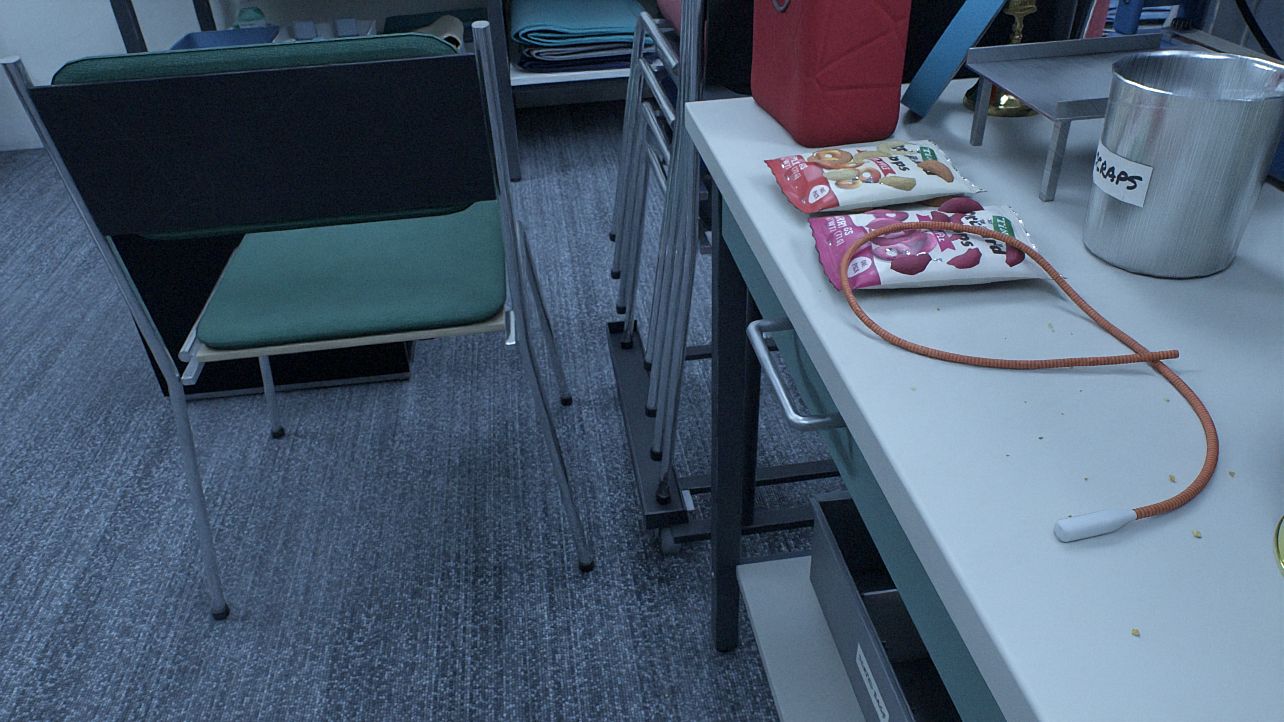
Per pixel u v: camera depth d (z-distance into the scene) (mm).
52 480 1644
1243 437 432
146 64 885
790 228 642
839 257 574
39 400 1860
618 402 1773
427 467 1632
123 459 1686
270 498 1579
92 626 1354
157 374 1787
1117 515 381
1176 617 346
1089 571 366
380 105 941
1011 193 676
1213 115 499
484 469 1620
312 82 915
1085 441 434
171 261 1666
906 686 1009
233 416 1786
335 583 1407
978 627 354
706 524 1333
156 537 1509
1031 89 672
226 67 897
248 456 1679
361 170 989
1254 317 520
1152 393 464
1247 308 528
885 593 970
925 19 999
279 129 944
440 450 1671
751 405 1201
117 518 1551
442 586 1393
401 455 1663
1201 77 571
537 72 2593
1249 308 528
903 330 523
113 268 1032
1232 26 897
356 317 1192
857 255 560
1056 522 381
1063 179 694
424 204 1029
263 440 1718
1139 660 330
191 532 1515
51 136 921
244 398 1836
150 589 1412
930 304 547
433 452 1667
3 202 2762
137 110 909
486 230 1394
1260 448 425
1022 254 548
